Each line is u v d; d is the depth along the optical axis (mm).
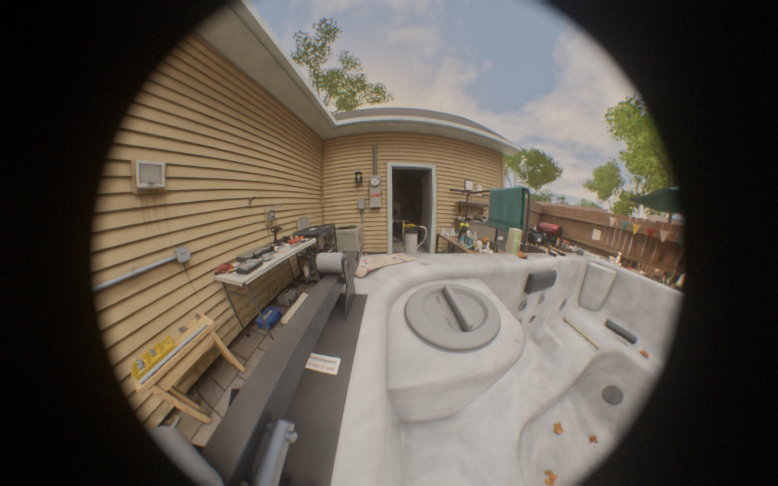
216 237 662
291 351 72
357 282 319
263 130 883
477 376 127
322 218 3139
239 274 673
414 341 200
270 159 1201
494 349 154
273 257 1038
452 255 486
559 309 453
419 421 250
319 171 2702
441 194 2975
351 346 152
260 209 1244
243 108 476
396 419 154
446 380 130
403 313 267
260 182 1153
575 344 264
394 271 373
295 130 1486
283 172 1554
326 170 2800
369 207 3091
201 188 418
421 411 179
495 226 987
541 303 429
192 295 387
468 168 2734
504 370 128
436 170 2780
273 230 1378
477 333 182
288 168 1645
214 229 630
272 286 1498
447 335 191
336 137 2517
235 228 896
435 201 3018
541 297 412
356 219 3184
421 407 163
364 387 104
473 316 232
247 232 1068
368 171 2831
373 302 250
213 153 420
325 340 156
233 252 882
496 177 2734
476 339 172
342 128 2170
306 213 2430
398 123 2115
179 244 300
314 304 130
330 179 2871
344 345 152
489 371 127
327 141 2545
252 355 692
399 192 7201
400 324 240
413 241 2937
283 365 60
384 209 3114
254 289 1164
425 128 2250
